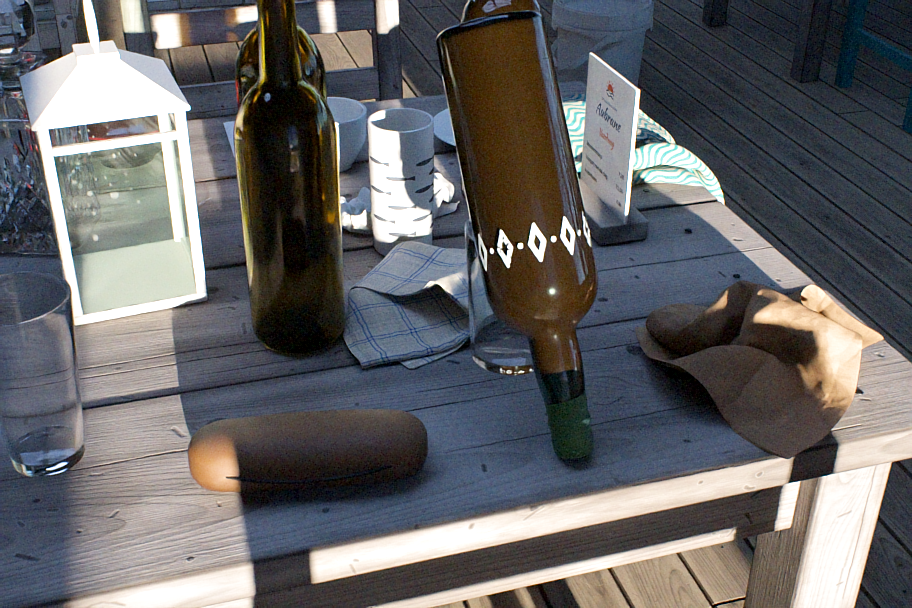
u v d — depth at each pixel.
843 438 0.810
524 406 0.841
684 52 3.904
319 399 0.847
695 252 1.054
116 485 0.761
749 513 0.895
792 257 2.638
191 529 0.724
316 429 0.749
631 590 1.723
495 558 0.836
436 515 0.737
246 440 0.739
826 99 3.523
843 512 0.897
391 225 1.016
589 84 1.084
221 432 0.748
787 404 0.825
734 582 1.740
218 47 3.922
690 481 0.779
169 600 0.695
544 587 1.728
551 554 0.852
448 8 4.338
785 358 0.847
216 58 3.822
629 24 3.392
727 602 1.709
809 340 0.819
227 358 0.897
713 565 1.771
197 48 3.911
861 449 0.816
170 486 0.760
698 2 4.425
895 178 3.023
